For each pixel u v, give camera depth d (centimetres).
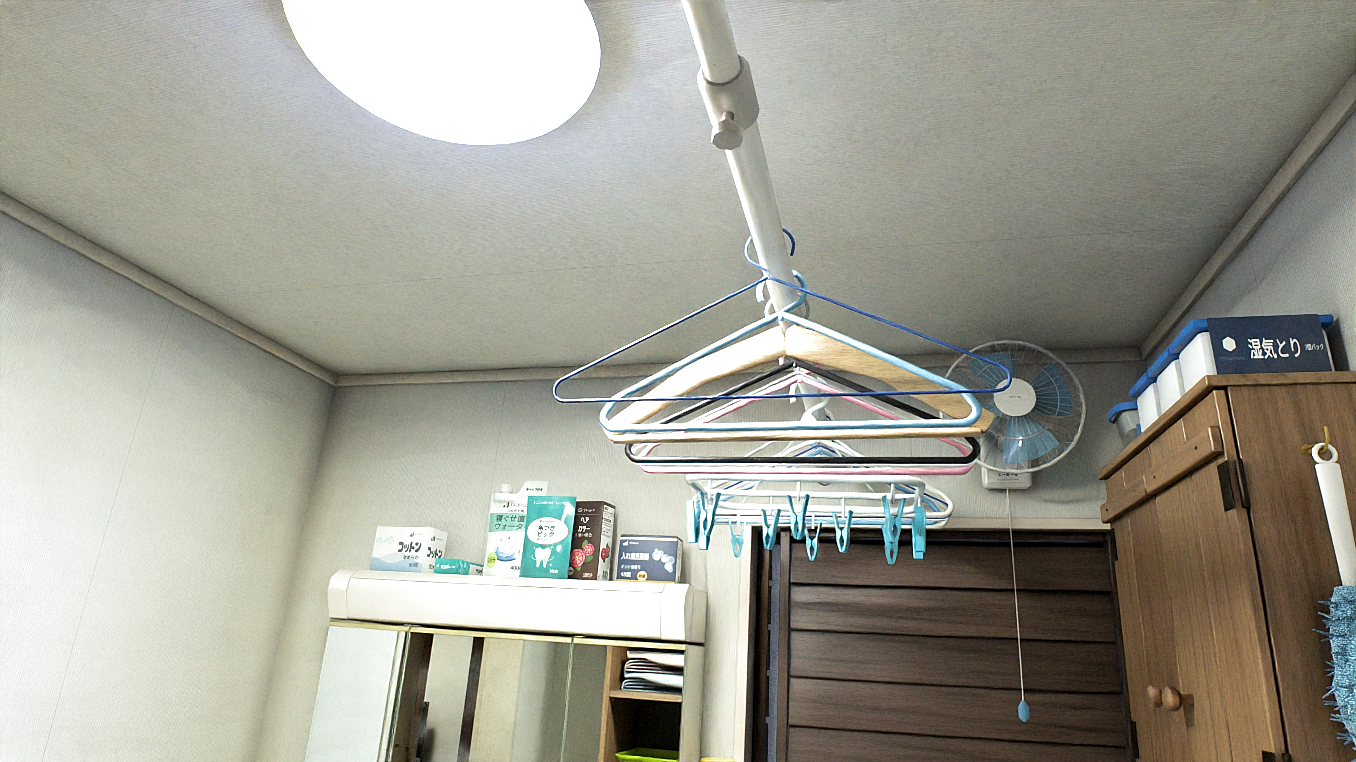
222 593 154.9
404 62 73.2
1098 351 147.3
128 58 85.2
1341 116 78.9
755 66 82.3
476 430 176.1
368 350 172.3
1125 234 108.9
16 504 116.2
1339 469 71.2
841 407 157.2
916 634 142.4
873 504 148.9
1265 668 70.1
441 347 167.9
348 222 118.6
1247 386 79.0
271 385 170.1
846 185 102.1
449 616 143.7
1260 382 78.4
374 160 102.5
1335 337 83.5
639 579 144.6
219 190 111.4
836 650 145.2
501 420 175.5
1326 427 71.9
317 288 142.3
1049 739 131.0
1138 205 101.9
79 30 81.1
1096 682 132.4
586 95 82.9
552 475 167.6
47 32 81.5
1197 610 84.9
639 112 90.6
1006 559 143.7
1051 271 120.5
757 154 57.5
